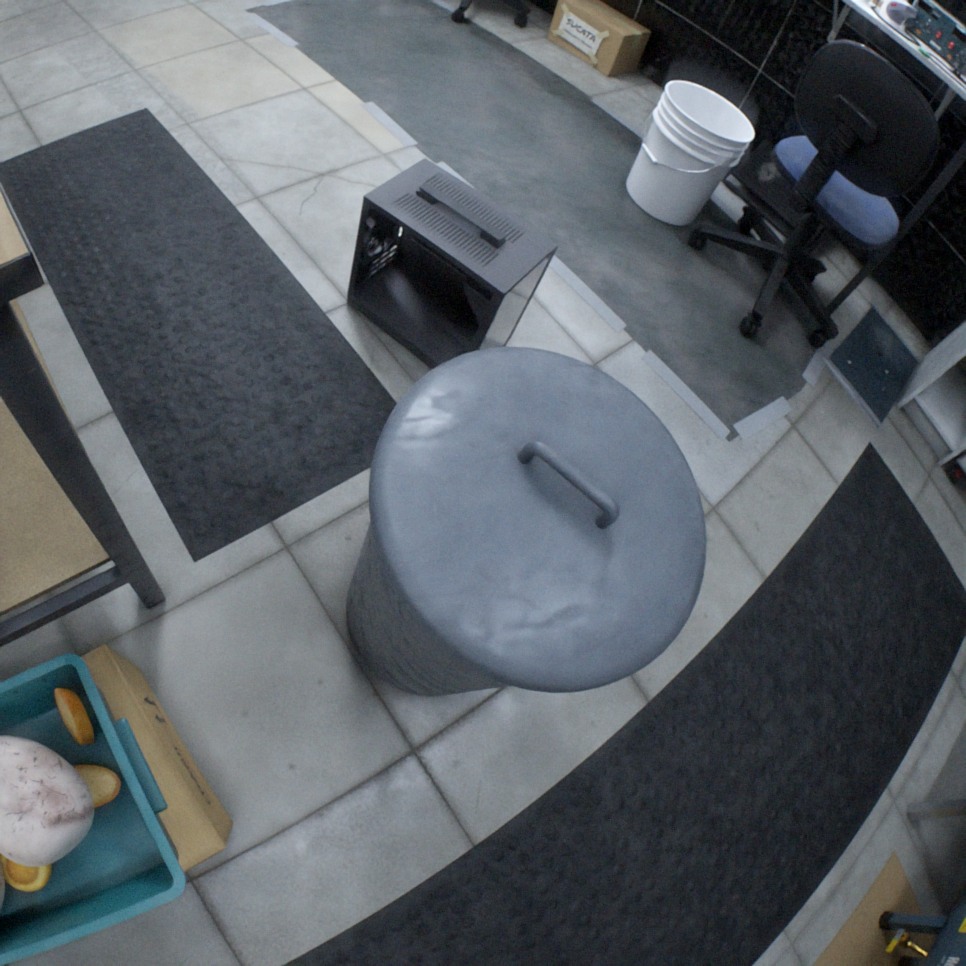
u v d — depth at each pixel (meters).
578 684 0.535
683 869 0.843
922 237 1.323
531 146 1.797
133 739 0.670
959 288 1.249
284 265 1.531
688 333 1.429
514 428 0.650
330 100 1.905
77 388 1.368
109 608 1.134
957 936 0.460
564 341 1.414
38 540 0.961
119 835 0.715
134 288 1.500
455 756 0.991
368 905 0.874
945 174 0.903
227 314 1.454
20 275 0.348
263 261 1.535
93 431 1.315
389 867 0.904
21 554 0.950
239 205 1.644
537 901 0.851
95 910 0.590
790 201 1.157
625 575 0.569
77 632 1.112
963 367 1.266
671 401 1.329
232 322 1.443
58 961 0.826
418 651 0.732
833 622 1.039
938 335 1.390
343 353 1.395
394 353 1.398
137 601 1.141
